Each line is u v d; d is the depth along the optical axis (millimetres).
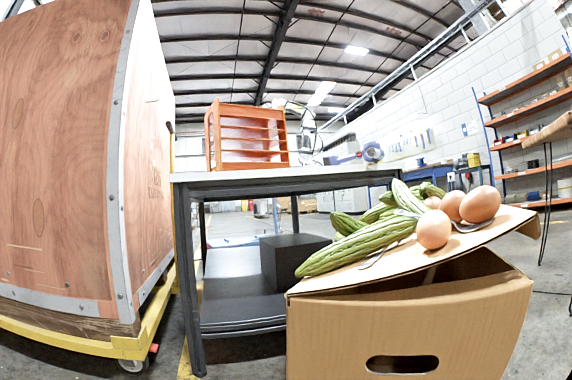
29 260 501
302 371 216
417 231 196
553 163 818
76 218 551
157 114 1165
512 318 76
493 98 1791
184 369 618
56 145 574
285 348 732
